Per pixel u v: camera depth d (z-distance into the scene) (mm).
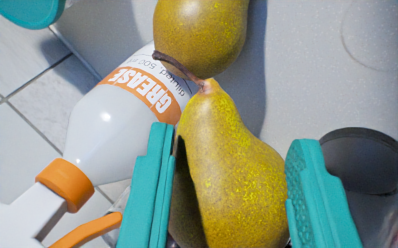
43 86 412
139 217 125
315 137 344
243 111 370
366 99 291
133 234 120
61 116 414
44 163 387
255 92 345
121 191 432
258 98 348
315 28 274
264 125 368
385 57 262
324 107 317
